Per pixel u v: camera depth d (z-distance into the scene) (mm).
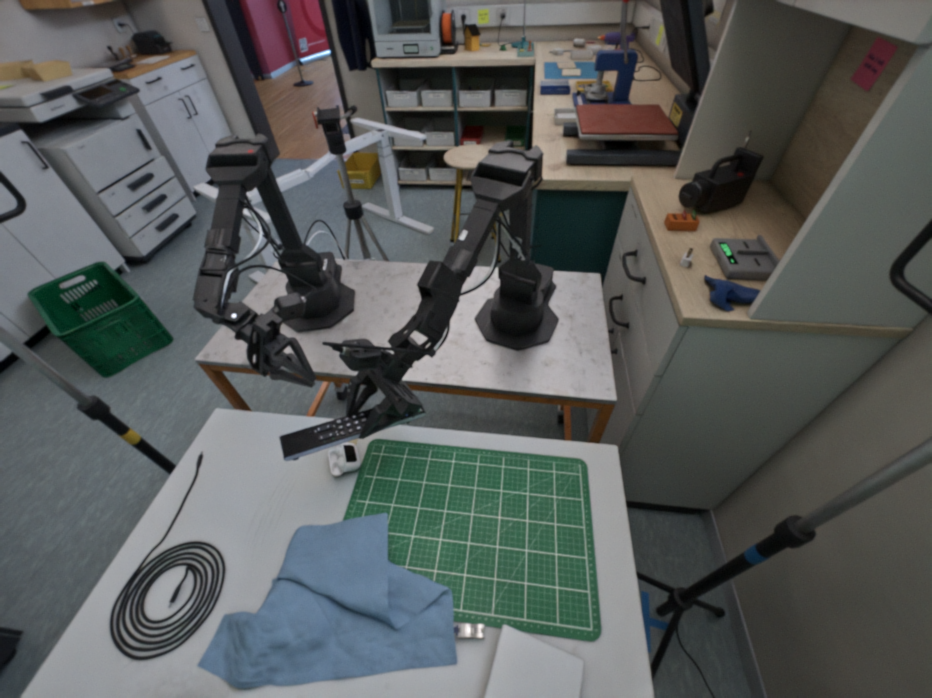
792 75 959
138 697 561
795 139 1040
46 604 1299
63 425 1790
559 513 712
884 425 762
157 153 2645
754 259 837
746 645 1117
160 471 1614
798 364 817
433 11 2442
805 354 795
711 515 1350
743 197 1021
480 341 985
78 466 1644
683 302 789
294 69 6573
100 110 2384
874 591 758
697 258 889
